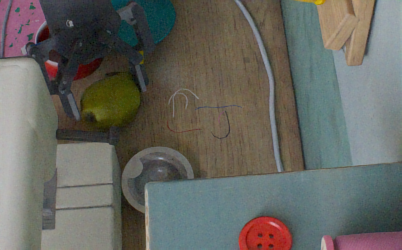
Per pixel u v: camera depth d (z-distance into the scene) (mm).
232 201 390
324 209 385
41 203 671
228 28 1042
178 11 1061
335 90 683
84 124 972
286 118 964
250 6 1060
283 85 990
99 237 810
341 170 396
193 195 393
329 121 729
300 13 872
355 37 512
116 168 881
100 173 850
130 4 923
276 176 396
